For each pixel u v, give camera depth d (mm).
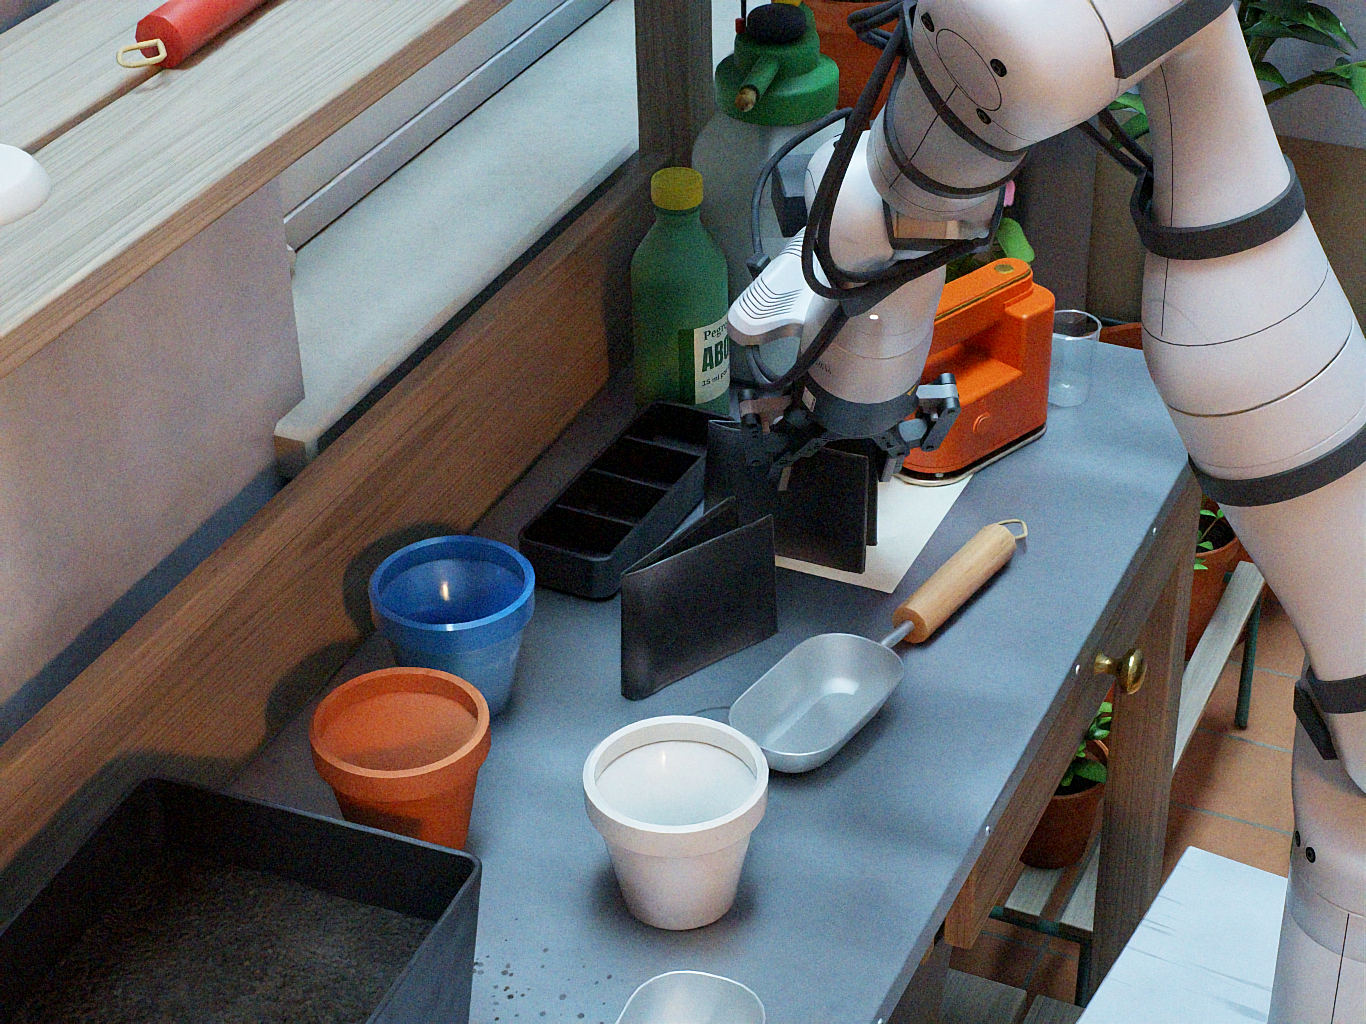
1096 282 3223
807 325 1471
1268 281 1080
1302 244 1082
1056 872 2379
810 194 1332
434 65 2003
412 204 1934
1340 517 1136
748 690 1517
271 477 1676
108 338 1476
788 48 1760
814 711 1545
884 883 1416
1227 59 1039
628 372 1899
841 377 1466
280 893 1307
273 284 1627
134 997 1244
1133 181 3128
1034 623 1620
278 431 1666
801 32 1767
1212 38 1033
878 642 1572
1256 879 1567
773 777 1496
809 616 1631
